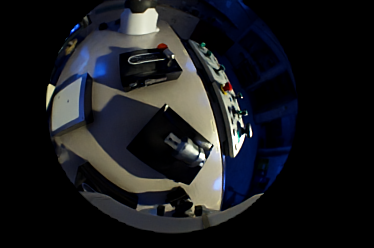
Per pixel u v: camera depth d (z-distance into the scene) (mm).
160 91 145
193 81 181
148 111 127
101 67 117
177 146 80
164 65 129
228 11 707
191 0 653
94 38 126
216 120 185
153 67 120
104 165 73
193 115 152
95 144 79
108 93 111
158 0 632
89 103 86
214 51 2305
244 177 1069
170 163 85
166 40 213
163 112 103
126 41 161
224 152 178
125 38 165
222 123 189
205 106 169
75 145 57
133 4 71
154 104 134
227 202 479
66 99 52
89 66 105
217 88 195
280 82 1242
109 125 99
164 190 88
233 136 163
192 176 85
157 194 82
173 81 161
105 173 67
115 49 142
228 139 169
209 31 1345
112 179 68
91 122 85
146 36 193
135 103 124
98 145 81
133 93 128
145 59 137
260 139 1995
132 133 108
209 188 108
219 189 112
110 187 51
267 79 1207
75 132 65
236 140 166
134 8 86
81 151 60
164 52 124
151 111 129
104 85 112
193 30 1353
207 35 1493
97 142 82
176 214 59
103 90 109
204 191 103
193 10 816
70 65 75
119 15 712
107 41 141
